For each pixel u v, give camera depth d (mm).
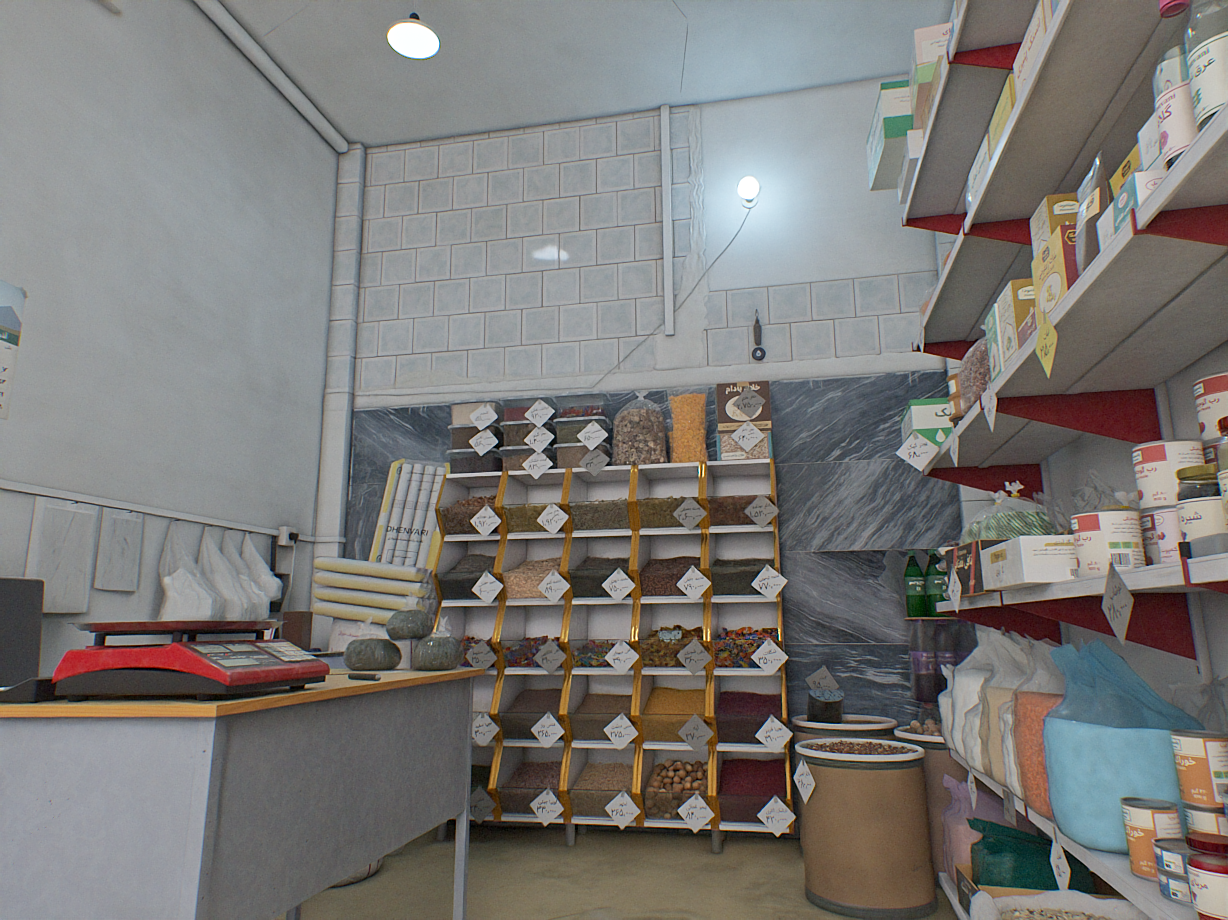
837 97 4133
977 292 2564
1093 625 1890
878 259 3925
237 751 1446
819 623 3635
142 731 1417
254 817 1483
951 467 2905
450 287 4366
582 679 3687
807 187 4072
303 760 1633
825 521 3717
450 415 4210
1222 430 1003
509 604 3634
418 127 4468
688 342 4025
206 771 1374
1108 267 1248
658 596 3510
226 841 1411
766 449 3537
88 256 2913
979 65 2212
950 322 2812
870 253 3939
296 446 4058
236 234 3701
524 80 4094
